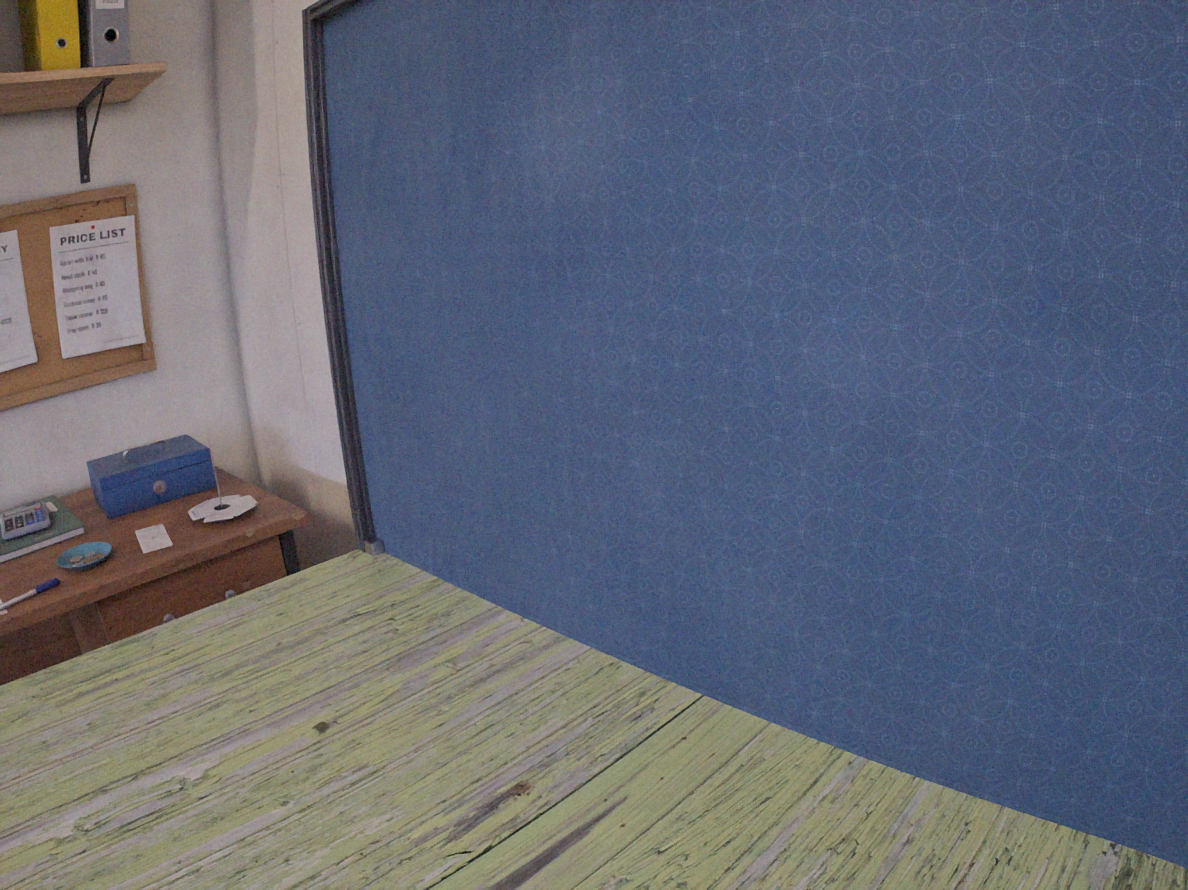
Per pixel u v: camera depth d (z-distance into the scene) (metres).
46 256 1.460
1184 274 0.351
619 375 0.666
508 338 0.750
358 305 0.923
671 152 0.571
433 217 0.783
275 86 1.487
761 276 0.548
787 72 0.488
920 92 0.431
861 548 0.547
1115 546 0.416
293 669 0.760
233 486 1.583
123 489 1.437
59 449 1.569
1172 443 0.378
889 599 0.540
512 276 0.725
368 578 0.957
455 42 0.696
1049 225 0.400
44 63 1.156
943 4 0.401
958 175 0.431
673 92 0.554
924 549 0.512
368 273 0.891
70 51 1.186
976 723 0.510
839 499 0.551
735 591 0.638
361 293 0.912
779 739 0.622
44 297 1.475
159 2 1.518
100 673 0.740
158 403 1.745
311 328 1.593
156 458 1.507
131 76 1.304
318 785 0.590
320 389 1.628
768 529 0.600
